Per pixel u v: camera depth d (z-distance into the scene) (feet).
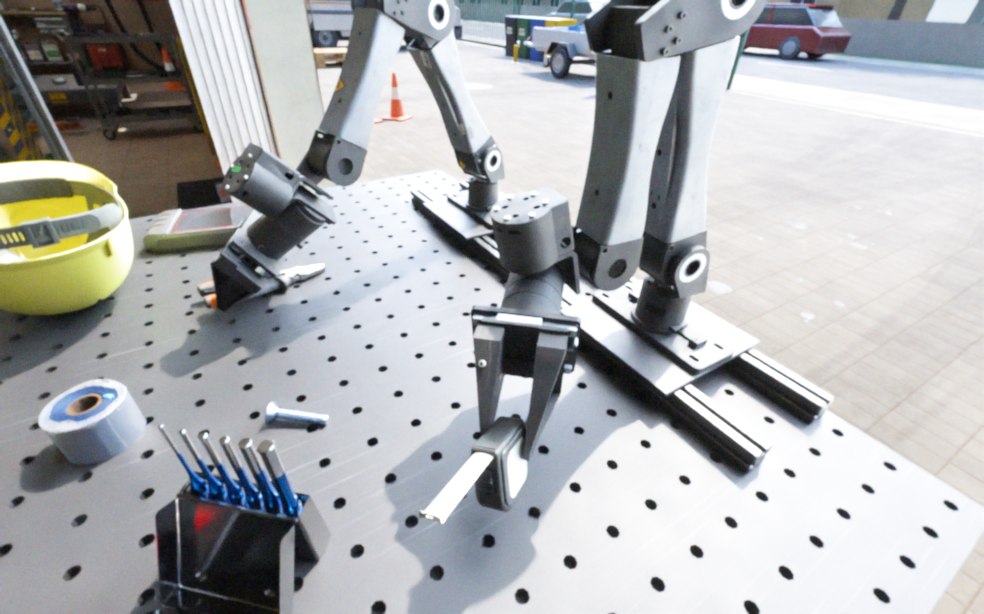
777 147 15.540
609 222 1.430
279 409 1.610
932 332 6.675
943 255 8.848
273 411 1.594
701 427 1.608
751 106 22.089
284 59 7.649
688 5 1.090
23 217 2.227
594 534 1.313
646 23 1.073
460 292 2.383
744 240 9.164
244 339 2.008
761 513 1.382
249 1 7.031
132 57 25.411
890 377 5.817
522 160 13.390
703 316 2.054
